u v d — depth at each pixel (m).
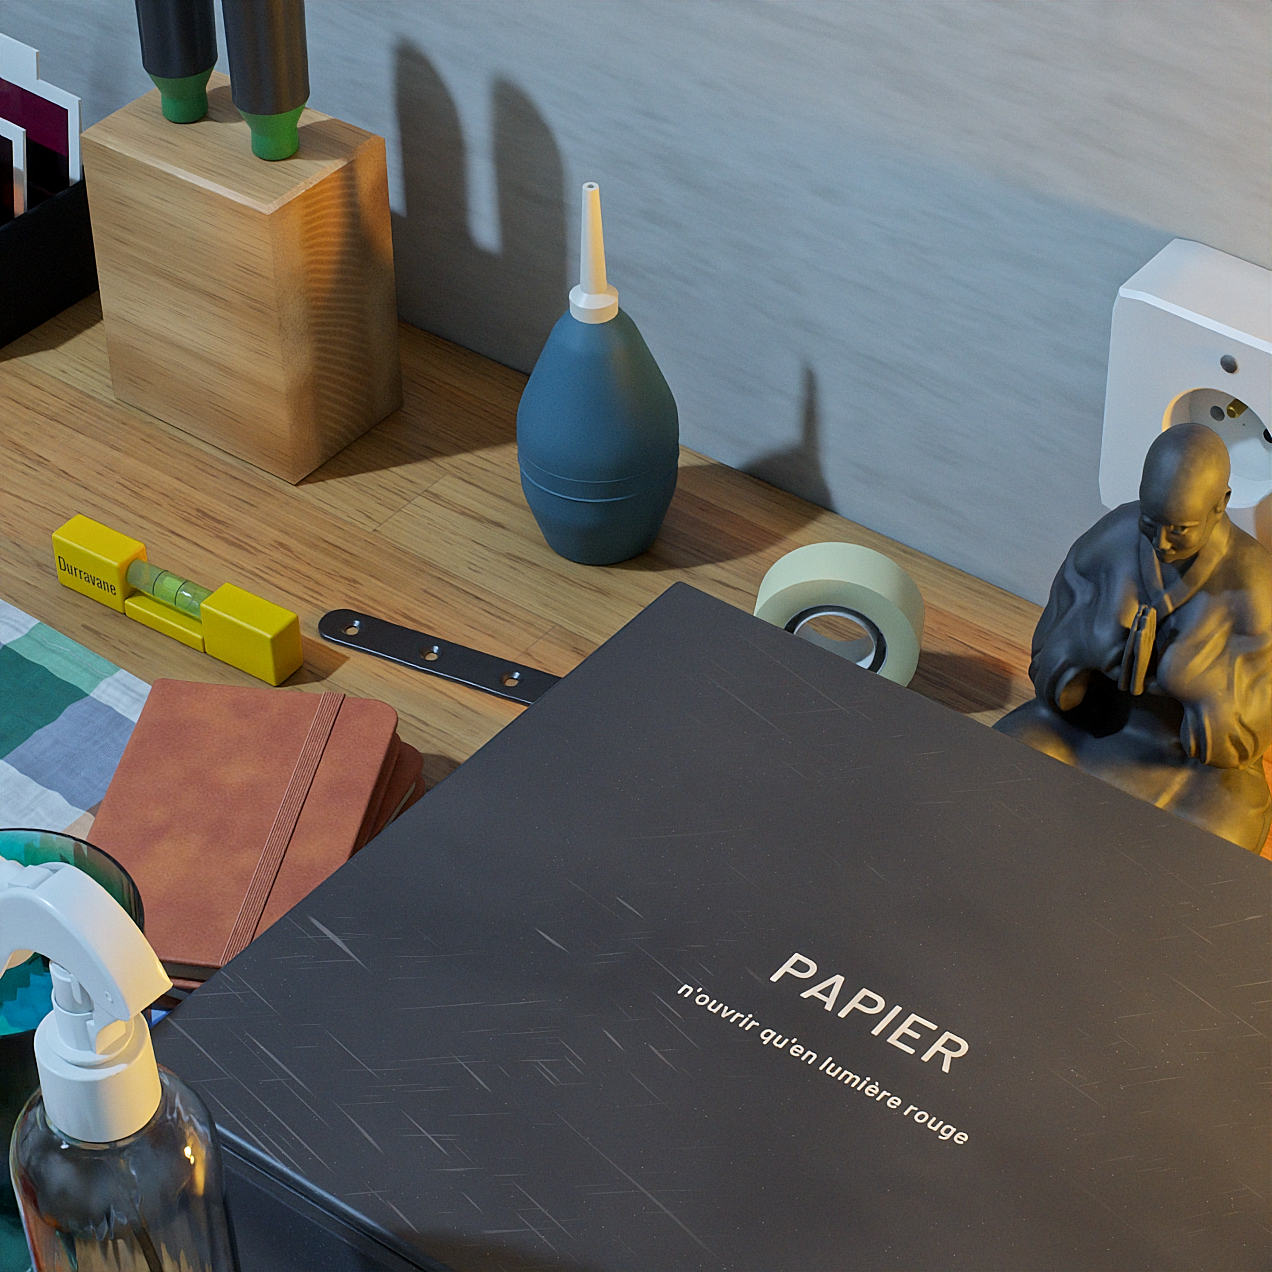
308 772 1.003
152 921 0.955
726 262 1.118
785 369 1.127
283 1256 0.840
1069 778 0.923
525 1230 0.799
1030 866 0.896
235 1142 0.824
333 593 1.115
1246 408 0.970
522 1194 0.808
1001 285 1.043
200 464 1.172
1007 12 0.981
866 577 1.032
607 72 1.105
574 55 1.110
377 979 0.867
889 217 1.058
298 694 1.033
